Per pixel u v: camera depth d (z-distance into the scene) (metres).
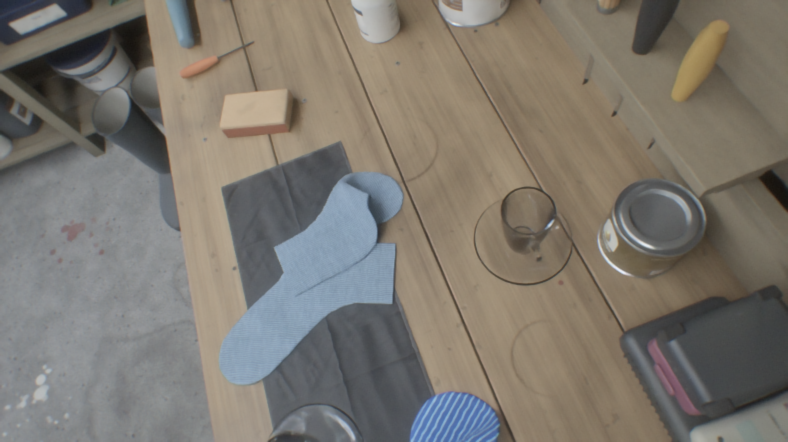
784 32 0.360
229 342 0.585
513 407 0.509
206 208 0.676
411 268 0.591
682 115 0.431
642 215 0.499
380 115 0.695
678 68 0.452
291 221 0.644
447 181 0.633
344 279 0.594
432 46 0.734
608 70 0.471
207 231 0.660
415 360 0.543
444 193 0.627
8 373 1.584
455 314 0.559
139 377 1.507
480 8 0.703
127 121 1.438
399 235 0.612
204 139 0.727
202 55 0.806
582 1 0.505
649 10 0.415
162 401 1.463
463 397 0.517
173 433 1.418
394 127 0.683
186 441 1.402
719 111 0.427
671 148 0.422
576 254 0.566
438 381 0.531
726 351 0.394
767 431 0.413
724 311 0.409
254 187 0.677
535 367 0.522
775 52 0.373
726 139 0.415
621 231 0.494
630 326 0.523
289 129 0.710
